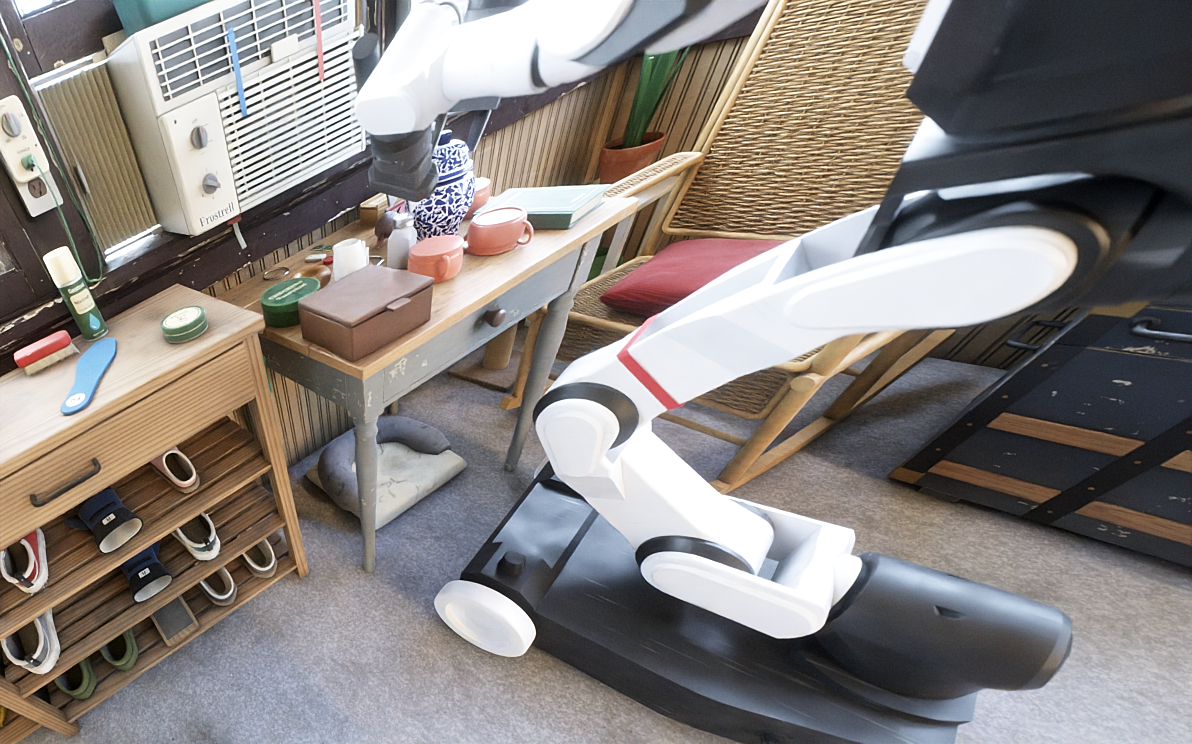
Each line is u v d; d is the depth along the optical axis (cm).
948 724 61.4
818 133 93.0
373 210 108.8
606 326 105.7
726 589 69.5
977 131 34.7
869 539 93.1
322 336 75.6
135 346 79.3
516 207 80.3
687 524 72.0
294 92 82.3
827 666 68.1
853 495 99.8
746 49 98.4
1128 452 73.7
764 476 108.8
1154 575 76.8
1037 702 71.0
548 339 100.5
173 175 82.8
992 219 37.1
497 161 131.2
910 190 39.0
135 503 100.6
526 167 137.9
